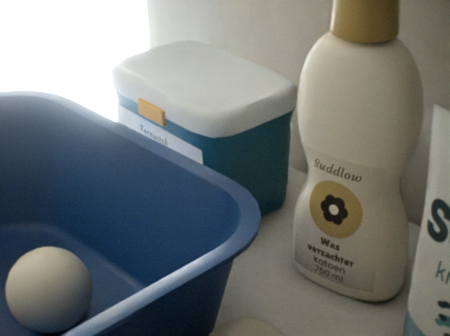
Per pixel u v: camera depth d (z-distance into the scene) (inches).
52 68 60.94
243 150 31.25
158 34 43.92
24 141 32.43
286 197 35.14
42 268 26.60
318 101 26.63
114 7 52.58
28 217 33.39
